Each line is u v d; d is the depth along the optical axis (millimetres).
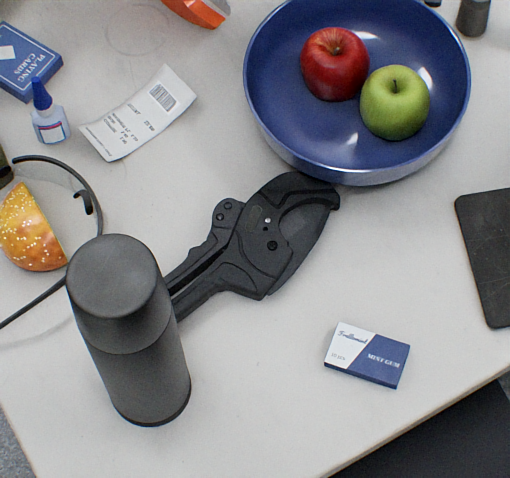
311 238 1140
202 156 1201
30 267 1125
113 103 1234
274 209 1147
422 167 1189
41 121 1169
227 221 1141
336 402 1078
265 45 1208
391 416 1070
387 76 1158
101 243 857
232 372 1094
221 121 1220
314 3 1218
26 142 1215
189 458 1057
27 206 1120
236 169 1193
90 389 1089
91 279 845
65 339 1113
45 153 1208
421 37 1224
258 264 1120
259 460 1054
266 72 1219
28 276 1144
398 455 1342
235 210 1146
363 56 1177
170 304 901
